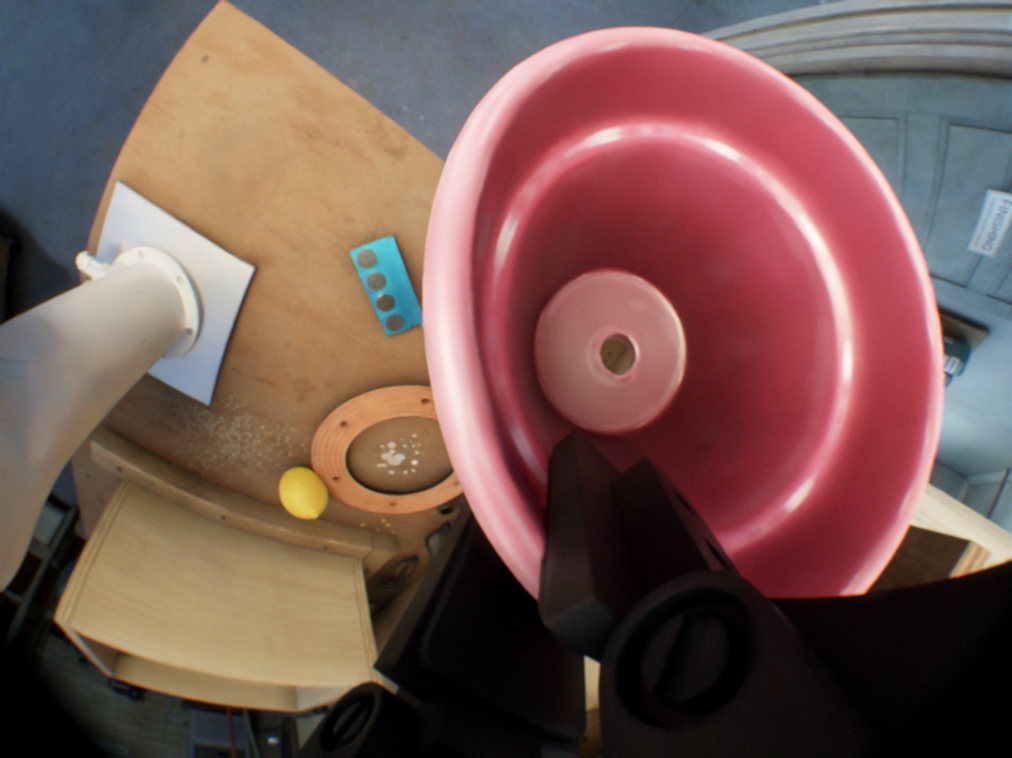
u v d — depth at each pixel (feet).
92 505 0.538
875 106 1.383
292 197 0.826
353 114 0.830
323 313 0.967
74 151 1.428
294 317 0.926
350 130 0.842
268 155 0.755
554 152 0.257
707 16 4.664
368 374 1.094
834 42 1.356
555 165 0.261
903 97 1.075
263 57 0.645
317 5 2.422
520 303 0.314
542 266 0.377
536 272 0.362
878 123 1.469
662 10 4.205
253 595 0.655
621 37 0.176
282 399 0.971
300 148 0.793
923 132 1.082
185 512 0.735
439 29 3.107
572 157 0.267
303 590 0.838
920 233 1.681
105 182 1.816
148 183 0.581
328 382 1.035
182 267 0.676
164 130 0.563
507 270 0.235
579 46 0.167
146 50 1.601
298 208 0.844
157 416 0.735
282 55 0.670
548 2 3.471
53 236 1.473
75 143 1.408
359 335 1.041
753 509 0.187
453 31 3.179
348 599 0.935
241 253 0.796
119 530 0.414
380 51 2.941
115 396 0.354
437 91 3.373
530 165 0.242
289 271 0.883
